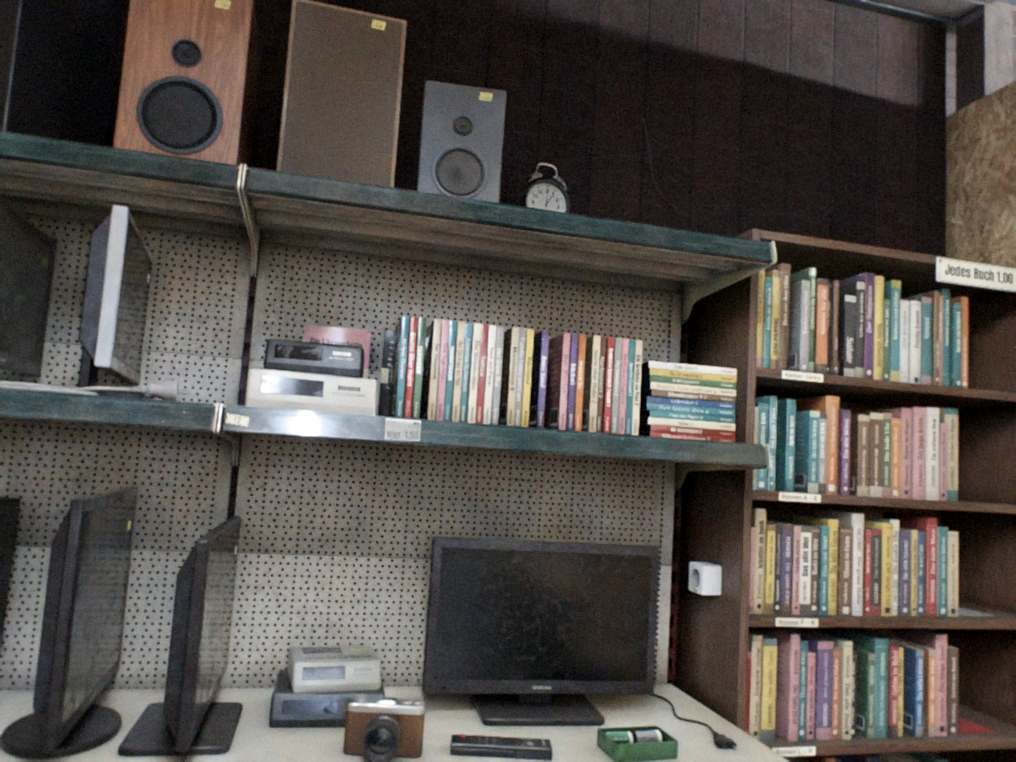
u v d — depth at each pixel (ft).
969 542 6.520
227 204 4.868
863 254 5.668
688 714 5.111
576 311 6.218
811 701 5.388
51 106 4.326
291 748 4.114
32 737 3.929
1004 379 6.322
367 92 4.663
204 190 4.462
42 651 3.586
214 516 5.150
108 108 4.847
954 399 5.997
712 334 5.854
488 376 4.689
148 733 4.078
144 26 4.369
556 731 4.629
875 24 7.180
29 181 4.603
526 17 6.321
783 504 6.467
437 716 4.764
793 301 5.705
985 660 6.273
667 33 6.632
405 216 4.739
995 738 5.626
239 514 5.189
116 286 3.978
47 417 3.825
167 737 4.040
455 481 5.864
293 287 5.399
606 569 5.003
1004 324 6.367
